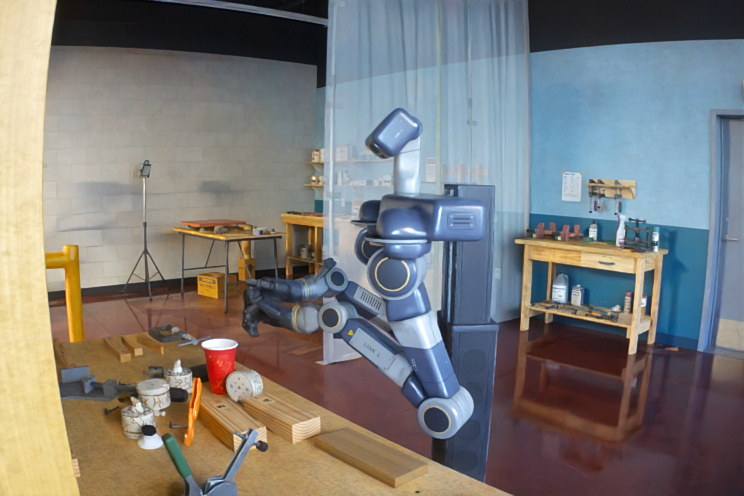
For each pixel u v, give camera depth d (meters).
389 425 3.198
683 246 4.536
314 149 8.181
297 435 0.985
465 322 1.310
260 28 7.613
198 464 0.876
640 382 3.780
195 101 7.149
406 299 1.092
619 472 2.509
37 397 0.173
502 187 6.026
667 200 4.619
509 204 5.977
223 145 7.516
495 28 5.849
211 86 7.268
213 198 7.521
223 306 6.177
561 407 3.411
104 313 5.614
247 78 7.607
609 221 5.100
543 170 5.614
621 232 4.746
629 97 4.785
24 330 0.169
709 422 2.969
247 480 0.838
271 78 7.857
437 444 1.422
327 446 0.946
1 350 0.163
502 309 6.153
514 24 5.654
